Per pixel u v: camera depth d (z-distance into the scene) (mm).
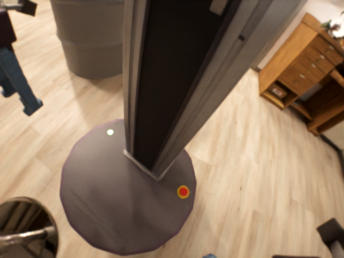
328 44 824
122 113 919
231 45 111
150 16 132
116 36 812
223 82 138
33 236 437
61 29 686
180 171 556
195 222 692
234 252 643
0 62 126
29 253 394
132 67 210
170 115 224
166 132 265
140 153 437
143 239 398
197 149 932
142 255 549
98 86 980
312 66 1014
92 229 371
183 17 116
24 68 873
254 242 693
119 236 383
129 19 148
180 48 140
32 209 493
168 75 174
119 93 997
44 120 736
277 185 952
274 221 792
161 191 496
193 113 200
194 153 911
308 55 973
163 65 168
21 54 934
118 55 944
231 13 92
